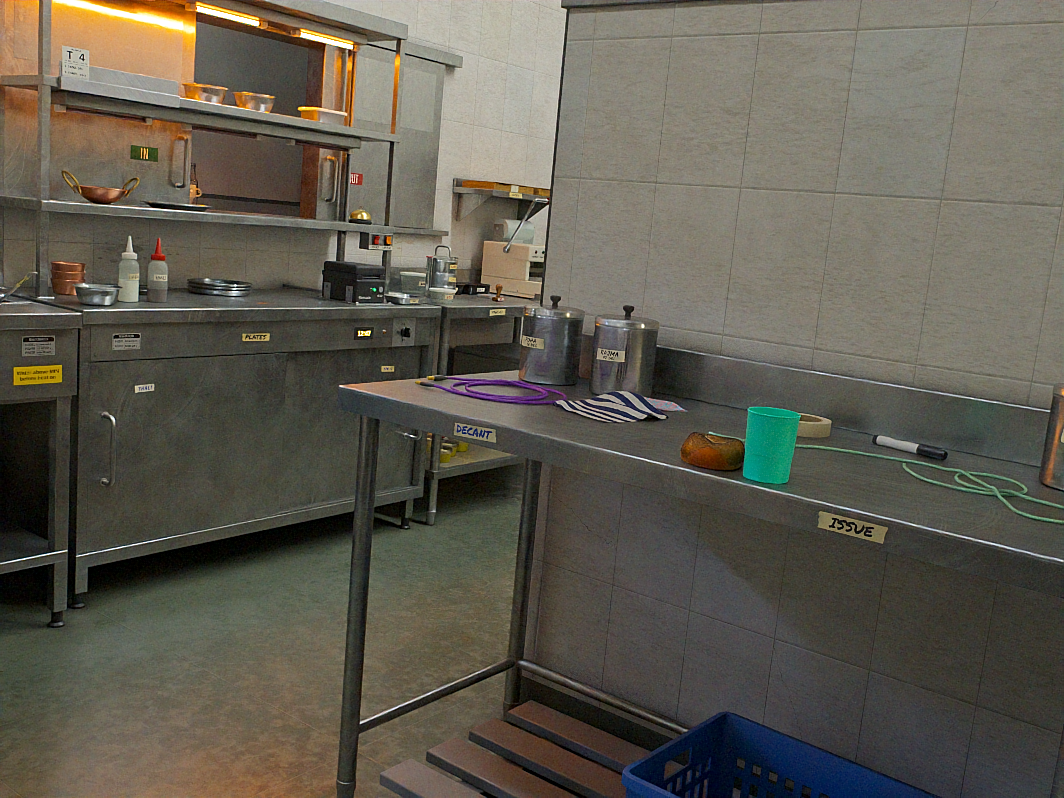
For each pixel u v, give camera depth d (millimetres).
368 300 3729
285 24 3568
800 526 1443
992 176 1847
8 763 2186
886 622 2025
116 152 3404
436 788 2052
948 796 1978
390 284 4463
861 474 1624
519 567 2481
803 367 2089
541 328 2219
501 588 3493
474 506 4455
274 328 3344
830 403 2031
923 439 1928
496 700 2676
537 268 4852
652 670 2363
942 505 1467
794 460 1683
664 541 2317
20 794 2080
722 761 2048
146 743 2314
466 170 4764
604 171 2338
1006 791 1913
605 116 2326
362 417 1999
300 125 3576
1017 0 1801
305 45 4088
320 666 2779
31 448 3047
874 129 1967
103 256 3469
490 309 4130
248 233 3900
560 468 2477
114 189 3151
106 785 2138
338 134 3797
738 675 2231
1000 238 1847
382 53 4209
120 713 2435
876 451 1824
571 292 2419
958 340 1904
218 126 3431
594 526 2430
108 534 3016
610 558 2409
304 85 5760
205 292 3518
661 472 1572
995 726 1916
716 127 2164
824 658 2109
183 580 3303
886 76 1946
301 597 3252
